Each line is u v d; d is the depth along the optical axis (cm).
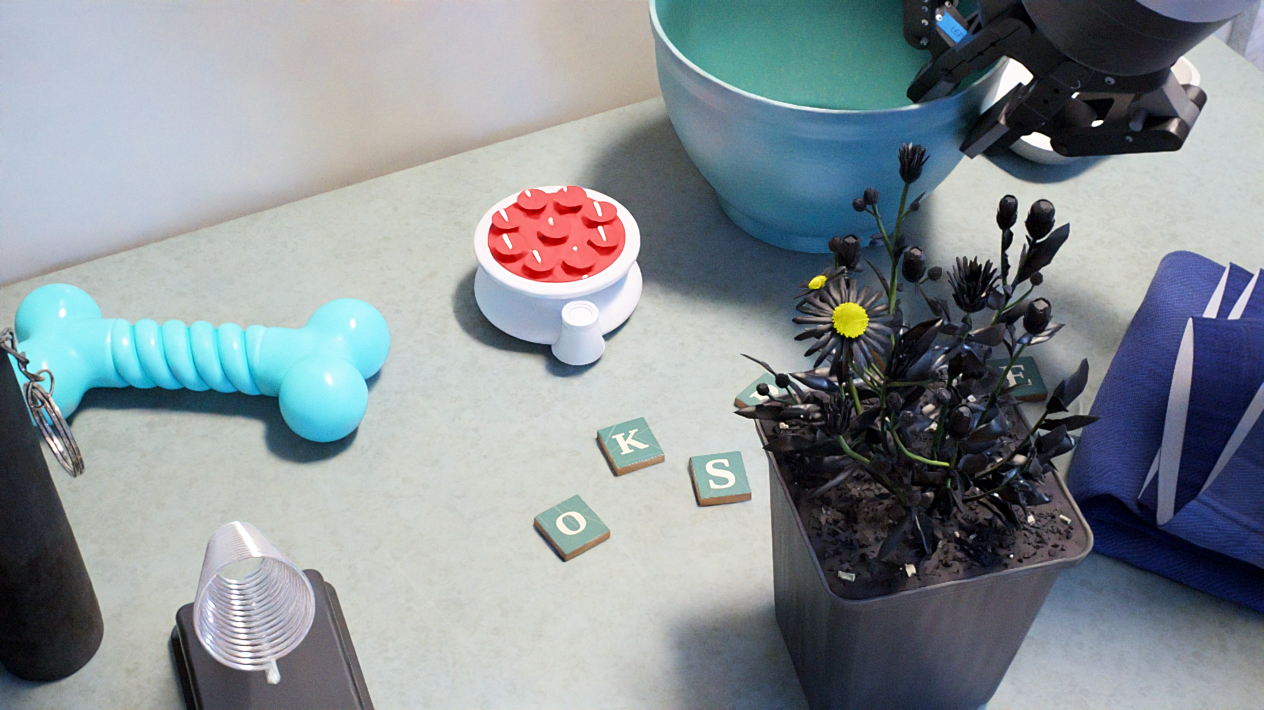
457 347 69.3
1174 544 60.6
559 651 58.2
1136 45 52.6
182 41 69.3
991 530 49.7
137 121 70.8
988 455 49.5
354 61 74.1
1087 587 60.4
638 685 57.2
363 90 75.4
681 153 79.2
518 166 78.3
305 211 75.7
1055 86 59.4
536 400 67.1
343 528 62.1
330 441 64.3
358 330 65.3
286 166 76.2
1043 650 58.4
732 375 68.3
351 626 58.8
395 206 76.0
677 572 60.8
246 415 66.3
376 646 58.2
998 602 50.5
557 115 81.9
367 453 64.9
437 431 65.8
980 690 55.1
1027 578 49.7
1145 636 58.8
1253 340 67.1
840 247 46.0
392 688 57.0
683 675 57.5
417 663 57.7
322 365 63.3
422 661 57.8
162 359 65.0
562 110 81.8
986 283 41.9
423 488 63.6
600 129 80.5
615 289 69.4
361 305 66.2
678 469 64.4
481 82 78.3
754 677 57.4
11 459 49.7
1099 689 57.2
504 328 68.9
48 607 54.3
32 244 72.5
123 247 74.9
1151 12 50.7
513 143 79.6
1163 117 59.3
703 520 62.6
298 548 61.4
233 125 73.3
